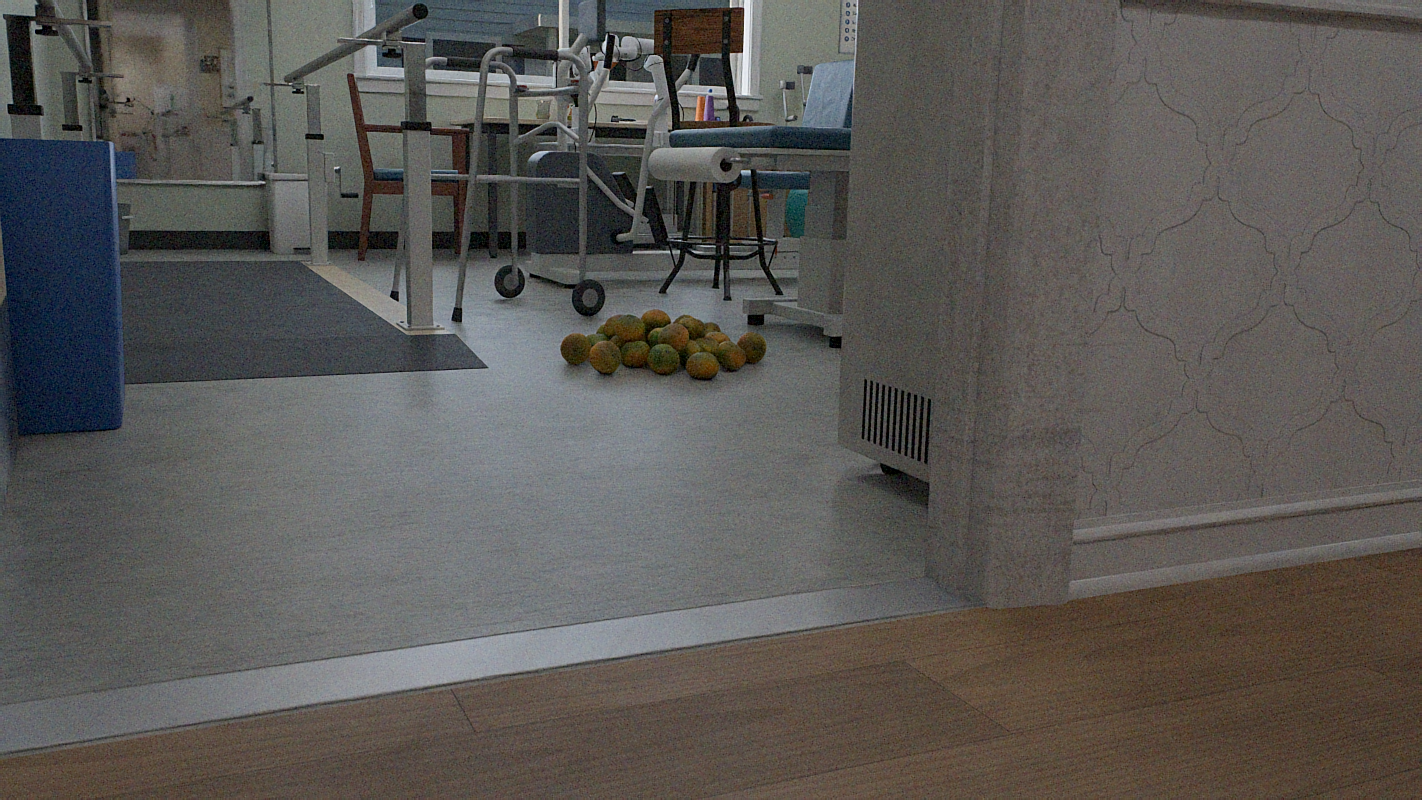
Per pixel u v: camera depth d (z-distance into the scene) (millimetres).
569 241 5213
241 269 5091
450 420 2403
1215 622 1406
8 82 4221
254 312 3687
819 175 3742
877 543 1672
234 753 1041
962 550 1453
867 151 1942
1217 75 1433
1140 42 1378
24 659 1226
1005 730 1118
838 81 5632
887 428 1931
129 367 2819
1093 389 1441
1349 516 1659
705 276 5782
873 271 1944
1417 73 1568
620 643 1291
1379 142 1563
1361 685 1242
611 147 6318
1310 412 1600
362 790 985
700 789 998
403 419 2402
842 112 5556
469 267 5955
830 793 997
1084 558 1475
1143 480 1500
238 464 2019
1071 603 1456
